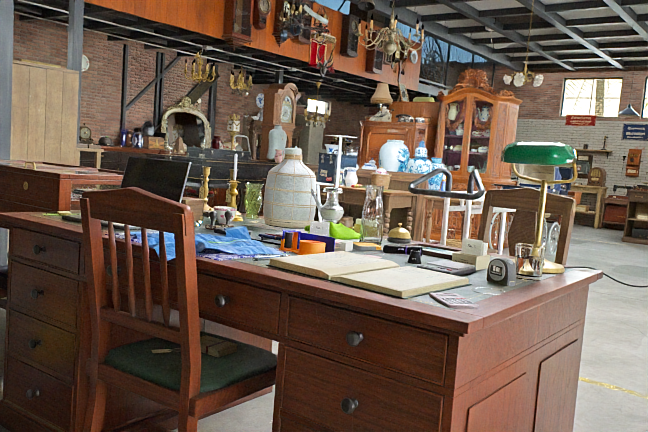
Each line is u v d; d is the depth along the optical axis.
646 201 10.567
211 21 7.808
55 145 5.722
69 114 5.794
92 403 1.808
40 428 2.159
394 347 1.331
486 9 9.472
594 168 13.330
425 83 13.561
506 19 10.030
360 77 10.888
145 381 1.687
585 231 12.232
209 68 10.548
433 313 1.248
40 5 6.867
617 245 10.141
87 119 8.892
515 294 1.506
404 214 6.660
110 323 2.109
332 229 2.200
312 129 14.352
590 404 2.995
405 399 1.319
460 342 1.249
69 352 2.067
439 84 12.771
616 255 8.822
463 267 1.714
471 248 1.858
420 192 2.942
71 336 2.058
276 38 8.721
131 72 9.369
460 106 9.030
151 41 9.375
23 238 2.220
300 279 1.482
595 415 2.864
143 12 7.024
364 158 9.387
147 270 1.636
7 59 4.568
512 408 1.528
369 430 1.375
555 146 1.785
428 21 10.083
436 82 13.176
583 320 1.987
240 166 7.466
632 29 9.223
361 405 1.385
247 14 8.141
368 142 9.332
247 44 8.339
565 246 2.532
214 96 10.605
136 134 8.923
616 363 3.690
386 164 6.844
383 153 6.859
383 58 10.817
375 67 10.775
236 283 1.601
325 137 15.606
